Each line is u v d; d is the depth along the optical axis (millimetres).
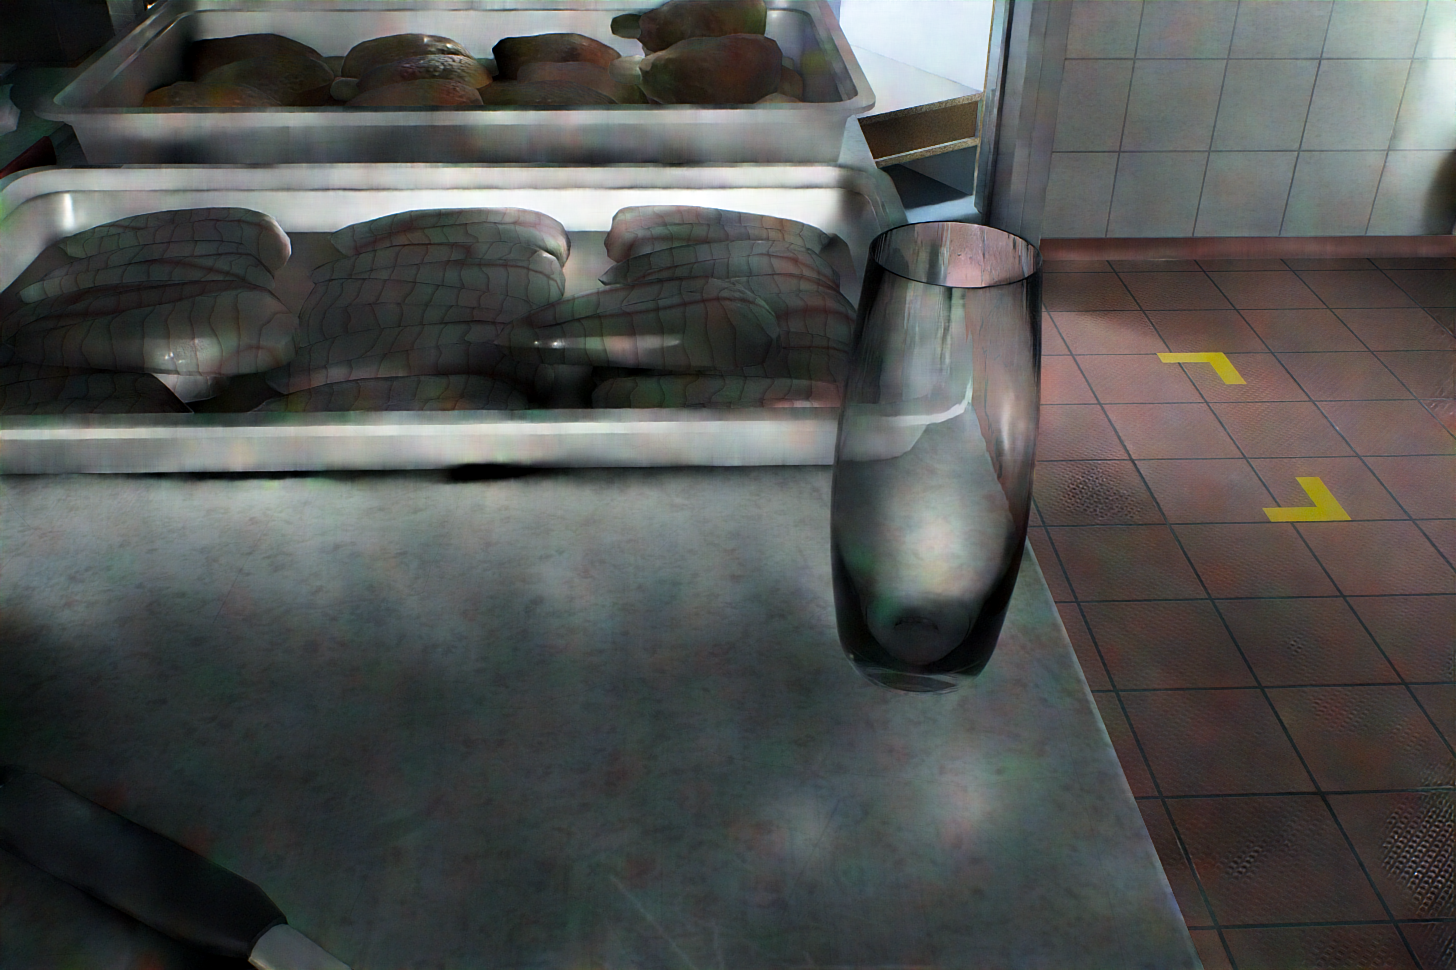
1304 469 2386
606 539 585
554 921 414
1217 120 3024
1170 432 2488
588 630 533
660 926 413
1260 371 2694
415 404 630
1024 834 446
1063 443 2451
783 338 704
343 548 577
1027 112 2981
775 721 490
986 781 466
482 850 438
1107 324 2864
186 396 667
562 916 416
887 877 430
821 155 918
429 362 667
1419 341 2815
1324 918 1562
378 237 814
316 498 609
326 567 565
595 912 418
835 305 729
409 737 481
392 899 421
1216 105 3006
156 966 399
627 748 478
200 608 541
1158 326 2859
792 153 914
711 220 831
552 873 430
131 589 551
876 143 3246
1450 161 3101
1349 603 2062
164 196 847
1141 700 1872
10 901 418
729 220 834
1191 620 2023
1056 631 536
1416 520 2255
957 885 428
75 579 556
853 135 1041
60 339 646
